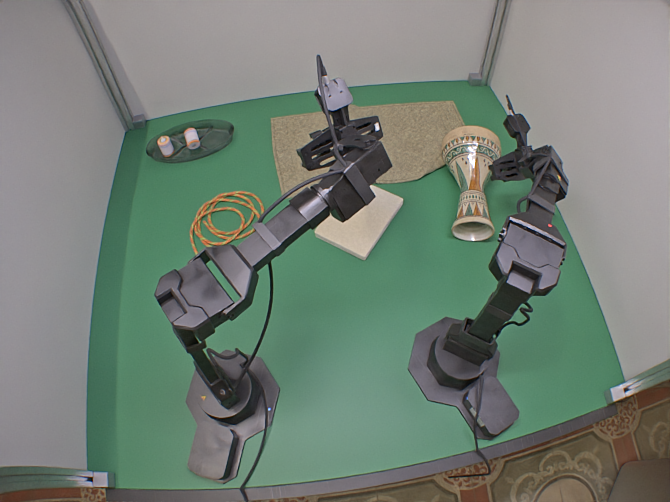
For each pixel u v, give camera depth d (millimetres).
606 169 872
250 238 561
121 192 1176
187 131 1219
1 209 638
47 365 725
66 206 899
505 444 818
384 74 1370
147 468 784
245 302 530
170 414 852
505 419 794
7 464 553
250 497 768
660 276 727
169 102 1303
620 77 739
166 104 1307
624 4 668
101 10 940
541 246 545
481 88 1409
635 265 812
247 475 780
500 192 1160
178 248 1071
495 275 576
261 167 1209
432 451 816
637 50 667
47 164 813
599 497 1341
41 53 777
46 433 664
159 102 1292
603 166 881
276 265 1044
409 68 1359
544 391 871
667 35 593
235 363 834
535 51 1058
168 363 913
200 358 614
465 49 1306
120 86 1186
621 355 884
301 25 1153
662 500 1047
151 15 1003
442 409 862
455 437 830
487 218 989
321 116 1313
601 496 1343
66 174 905
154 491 760
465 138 1047
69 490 1359
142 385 883
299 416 858
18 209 693
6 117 661
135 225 1112
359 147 588
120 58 1098
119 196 1168
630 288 838
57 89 851
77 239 946
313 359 923
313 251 1064
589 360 902
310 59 1272
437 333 942
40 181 782
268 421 843
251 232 1086
